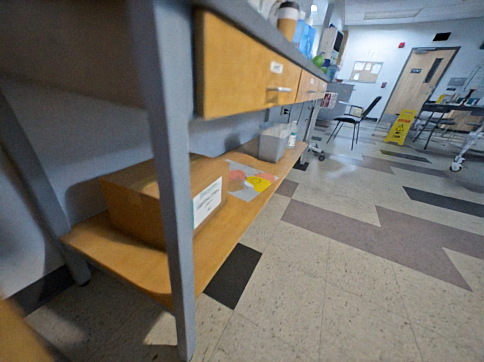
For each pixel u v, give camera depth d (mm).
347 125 5182
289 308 732
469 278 982
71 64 315
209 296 737
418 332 725
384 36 6009
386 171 2239
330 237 1114
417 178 2143
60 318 640
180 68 226
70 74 326
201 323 656
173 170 265
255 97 402
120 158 753
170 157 255
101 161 694
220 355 590
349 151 2845
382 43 6080
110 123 684
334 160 2388
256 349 612
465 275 995
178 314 450
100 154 684
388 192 1742
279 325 678
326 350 634
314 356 617
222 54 264
